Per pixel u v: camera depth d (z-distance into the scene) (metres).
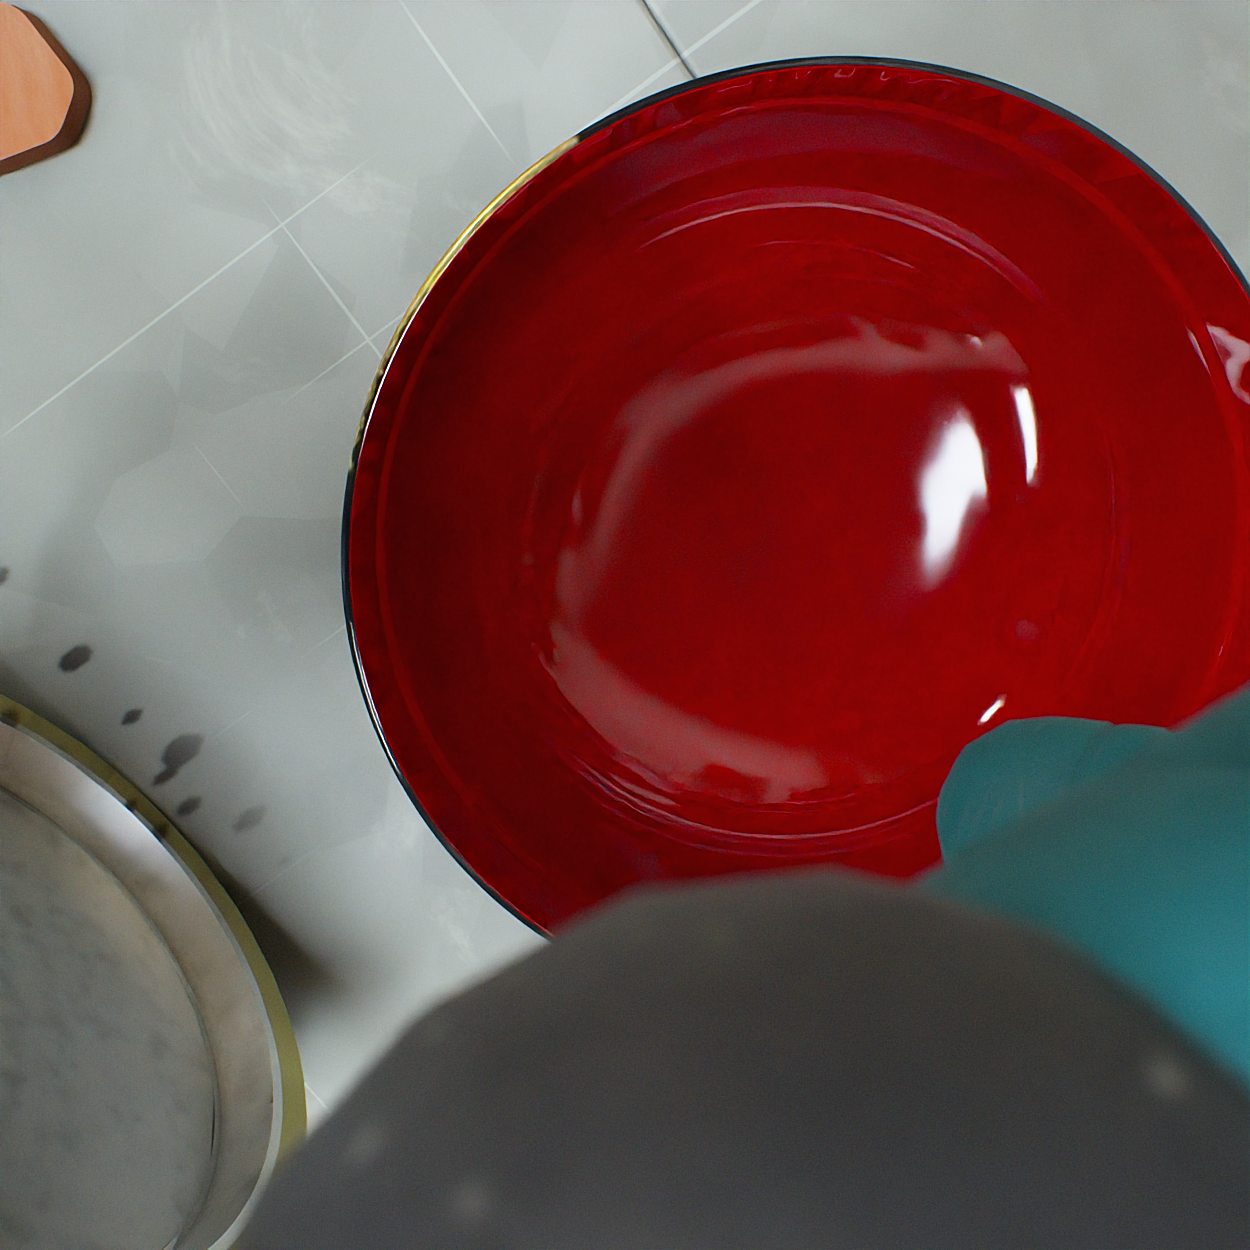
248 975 0.235
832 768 0.223
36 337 0.231
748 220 0.202
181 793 0.248
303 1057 0.259
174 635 0.242
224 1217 0.198
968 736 0.219
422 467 0.193
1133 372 0.197
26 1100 0.193
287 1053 0.229
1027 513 0.217
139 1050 0.217
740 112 0.171
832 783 0.222
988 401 0.214
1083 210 0.179
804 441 0.218
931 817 0.215
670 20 0.225
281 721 0.246
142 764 0.246
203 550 0.239
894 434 0.218
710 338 0.212
